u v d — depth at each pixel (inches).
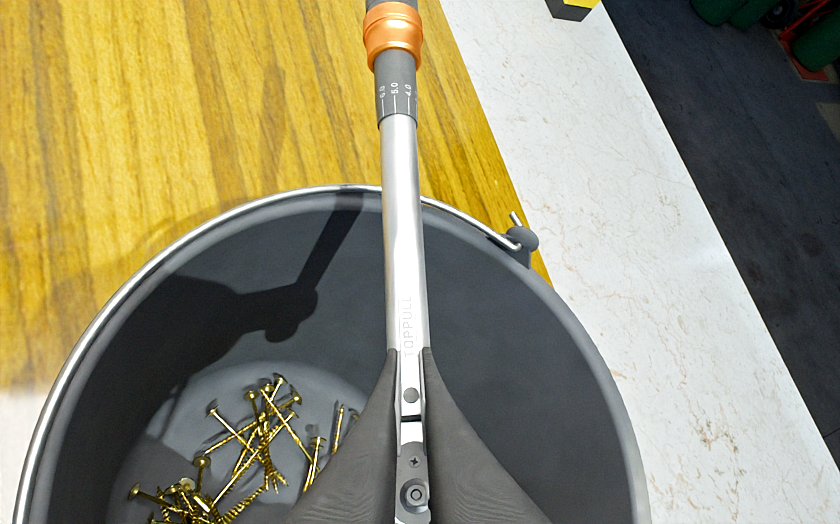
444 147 29.21
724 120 105.07
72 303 18.90
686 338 31.22
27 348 17.84
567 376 14.20
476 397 17.09
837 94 133.77
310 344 19.17
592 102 36.59
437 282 15.13
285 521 4.29
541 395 15.04
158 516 17.23
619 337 29.06
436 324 16.51
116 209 20.80
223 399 19.40
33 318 18.24
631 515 12.42
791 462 30.77
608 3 104.37
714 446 28.80
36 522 7.94
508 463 16.34
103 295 19.42
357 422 5.90
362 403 21.19
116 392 11.94
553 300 13.77
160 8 25.25
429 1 33.62
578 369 13.87
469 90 31.86
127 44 23.79
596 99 36.93
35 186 19.92
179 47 24.83
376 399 6.43
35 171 20.12
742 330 33.63
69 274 19.23
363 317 17.36
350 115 27.40
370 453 5.23
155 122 22.88
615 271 30.96
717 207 92.14
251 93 25.47
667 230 34.46
